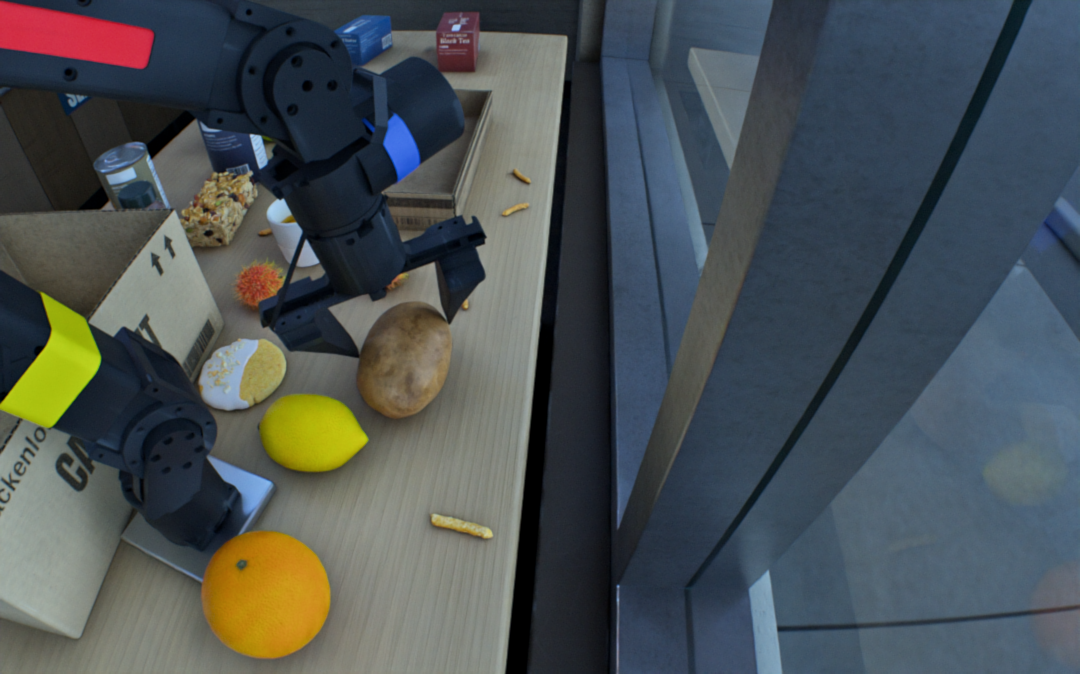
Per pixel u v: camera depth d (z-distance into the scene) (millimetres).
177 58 207
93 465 344
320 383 489
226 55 225
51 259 471
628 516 416
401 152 320
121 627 328
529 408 485
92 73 185
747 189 200
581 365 636
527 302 569
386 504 413
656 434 342
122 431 284
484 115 760
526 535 1289
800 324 216
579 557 483
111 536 360
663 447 318
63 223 439
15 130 1626
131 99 204
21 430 280
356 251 348
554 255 1999
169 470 305
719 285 232
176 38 202
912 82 142
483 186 715
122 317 375
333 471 430
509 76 982
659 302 664
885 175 165
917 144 156
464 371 505
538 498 1357
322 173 296
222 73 228
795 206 178
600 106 1115
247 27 224
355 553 384
